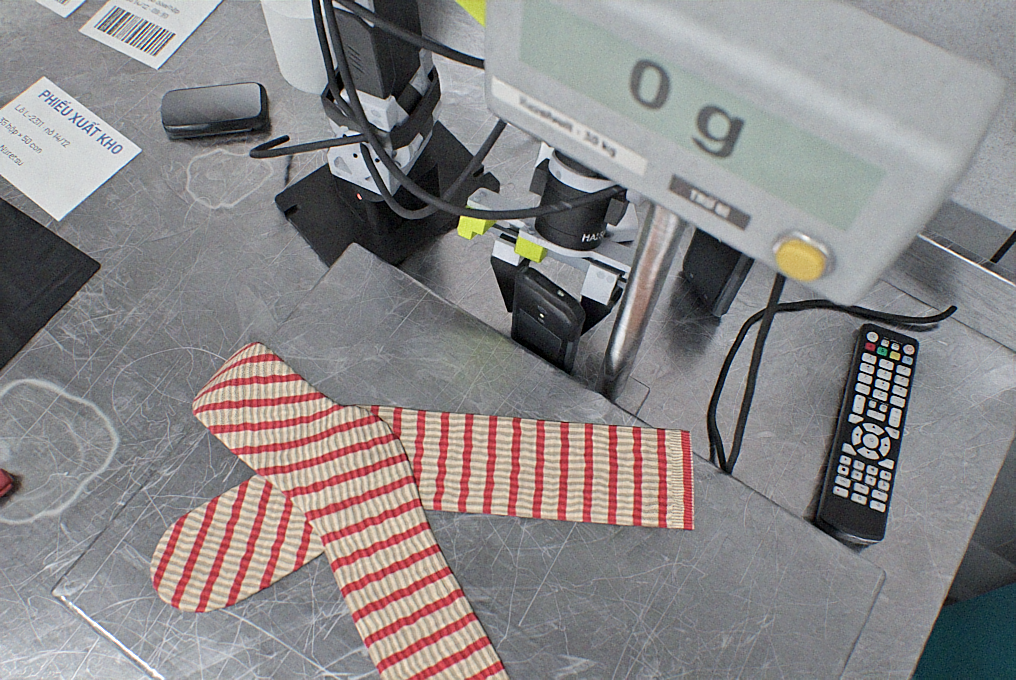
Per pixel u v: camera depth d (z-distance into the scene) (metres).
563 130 0.454
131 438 0.759
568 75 0.419
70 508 0.732
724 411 0.779
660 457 0.677
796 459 0.760
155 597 0.630
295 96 0.923
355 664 0.613
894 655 0.692
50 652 0.683
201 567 0.636
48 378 0.782
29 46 0.947
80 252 0.837
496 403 0.698
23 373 0.783
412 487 0.660
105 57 0.942
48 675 0.676
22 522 0.726
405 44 0.676
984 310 0.790
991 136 0.750
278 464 0.666
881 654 0.692
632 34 0.376
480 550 0.648
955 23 0.692
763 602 0.635
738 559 0.648
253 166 0.884
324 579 0.637
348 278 0.745
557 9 0.390
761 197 0.406
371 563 0.639
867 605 0.636
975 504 0.746
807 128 0.359
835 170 0.367
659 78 0.386
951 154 0.336
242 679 0.607
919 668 1.111
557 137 0.463
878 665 0.689
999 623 0.976
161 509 0.658
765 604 0.635
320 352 0.715
